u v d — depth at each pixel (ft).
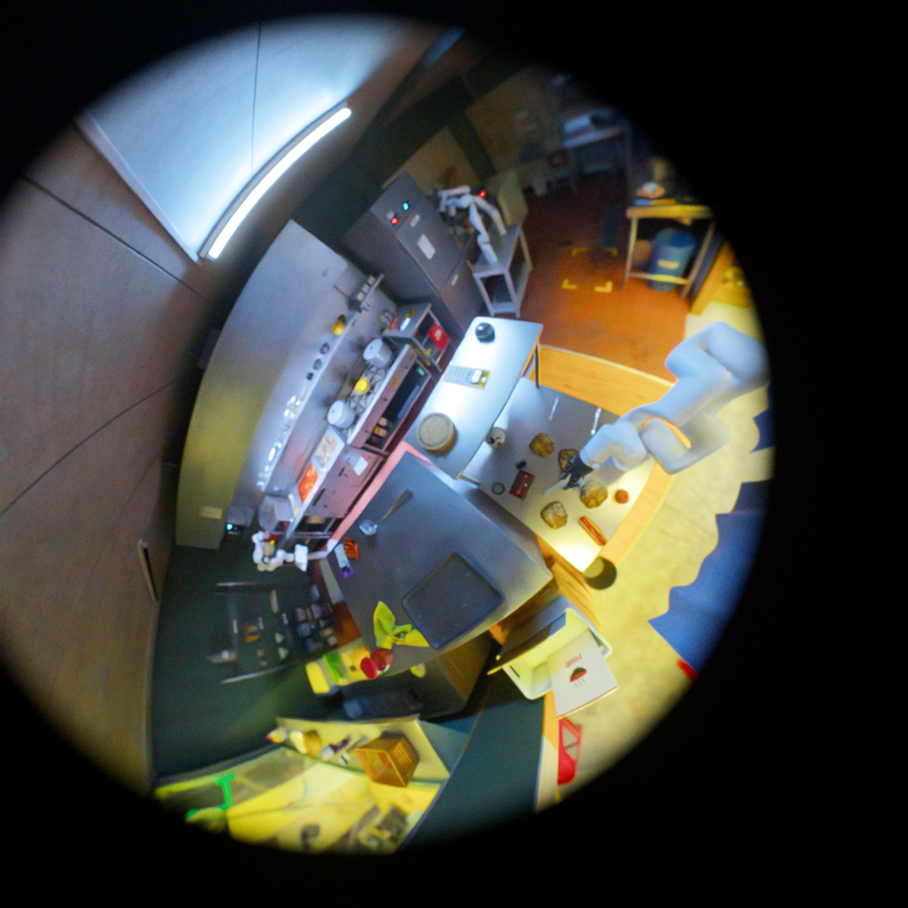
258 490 8.552
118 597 1.444
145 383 1.913
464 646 2.547
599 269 2.606
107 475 1.397
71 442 0.754
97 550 1.126
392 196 3.019
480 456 2.853
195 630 4.199
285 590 8.284
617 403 2.172
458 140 3.195
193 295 2.146
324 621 6.803
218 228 1.496
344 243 4.879
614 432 0.845
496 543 1.408
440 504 2.027
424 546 1.977
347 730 1.309
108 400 1.189
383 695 2.266
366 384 7.004
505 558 1.287
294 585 8.853
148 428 2.464
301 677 4.490
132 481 2.160
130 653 1.289
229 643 4.514
